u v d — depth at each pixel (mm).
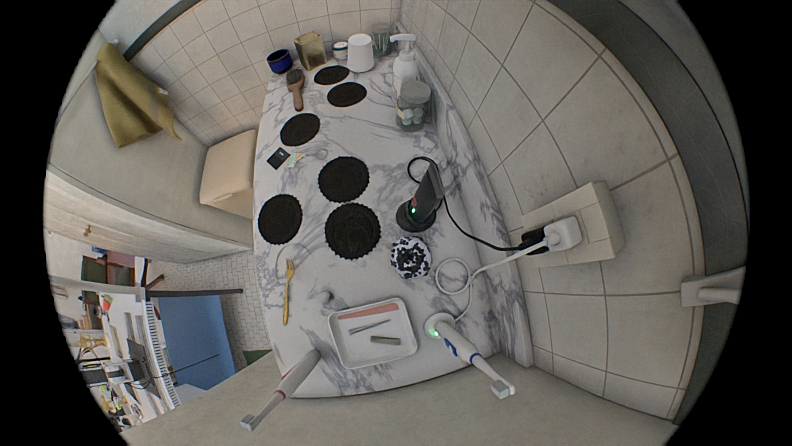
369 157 445
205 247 829
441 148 464
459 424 174
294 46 501
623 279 108
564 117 152
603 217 112
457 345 225
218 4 214
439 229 408
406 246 363
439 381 307
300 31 453
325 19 440
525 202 254
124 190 248
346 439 171
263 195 405
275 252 373
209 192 657
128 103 187
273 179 417
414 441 158
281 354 313
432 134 475
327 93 500
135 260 933
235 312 1003
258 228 380
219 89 512
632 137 83
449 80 365
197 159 672
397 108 417
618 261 116
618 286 113
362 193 417
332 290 362
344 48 507
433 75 409
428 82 426
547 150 192
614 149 105
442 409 219
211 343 731
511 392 109
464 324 356
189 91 430
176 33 197
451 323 345
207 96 506
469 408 203
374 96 503
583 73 107
